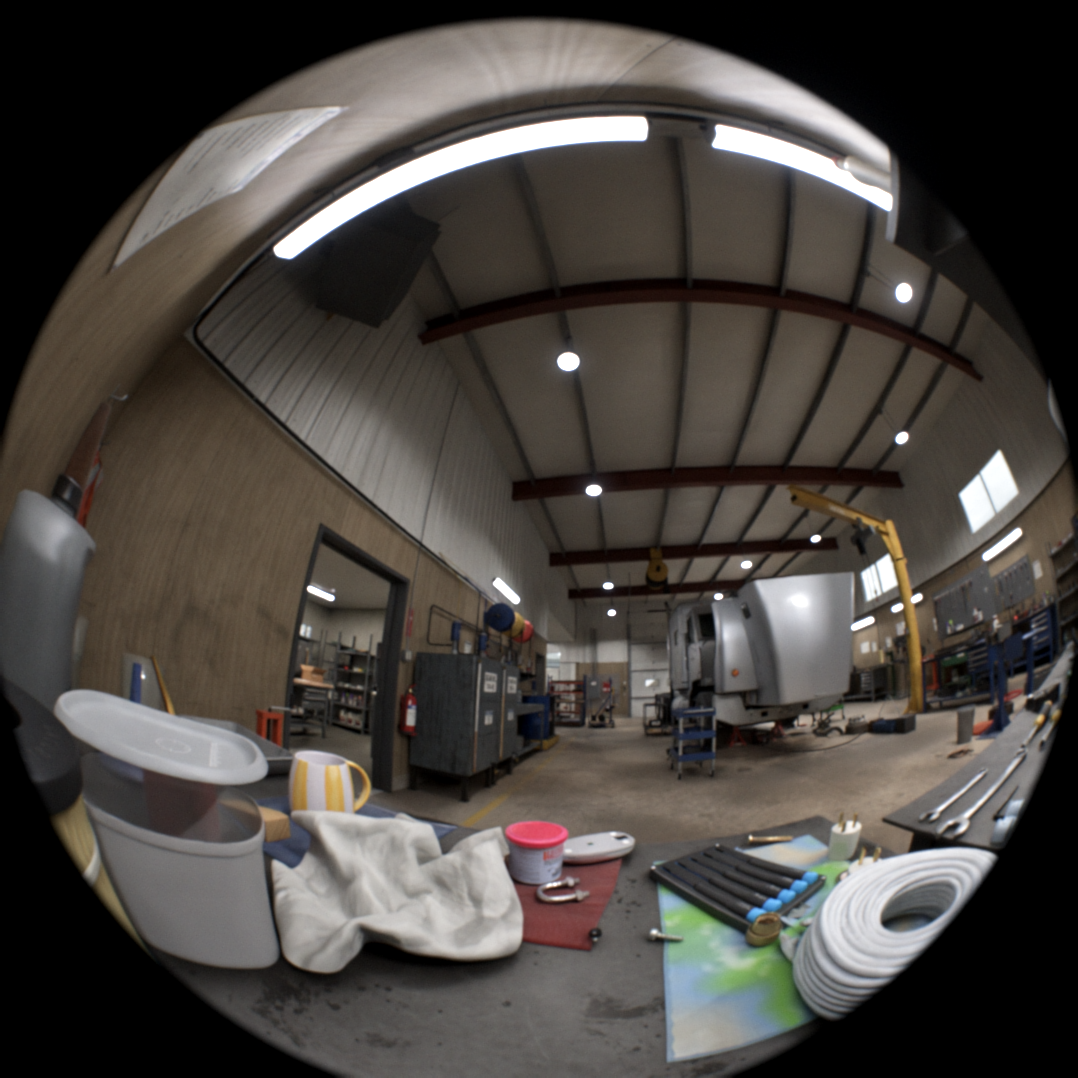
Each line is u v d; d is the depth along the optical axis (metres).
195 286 0.380
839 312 2.154
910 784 1.008
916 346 1.813
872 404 3.567
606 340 3.874
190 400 1.043
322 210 0.473
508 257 2.789
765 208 1.540
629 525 8.779
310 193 0.394
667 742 6.205
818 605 3.265
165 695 0.188
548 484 7.028
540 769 4.225
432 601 3.798
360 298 1.780
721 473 6.142
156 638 0.911
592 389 4.762
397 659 3.032
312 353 1.956
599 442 5.921
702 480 6.194
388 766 2.639
